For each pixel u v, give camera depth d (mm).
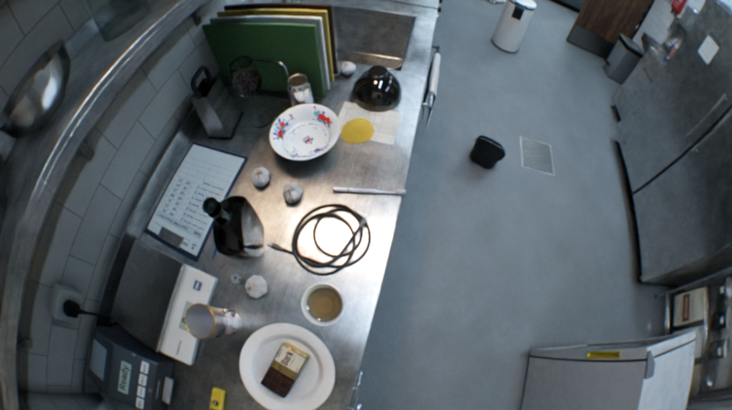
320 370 484
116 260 523
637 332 1153
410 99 846
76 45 301
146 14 329
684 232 926
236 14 677
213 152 741
